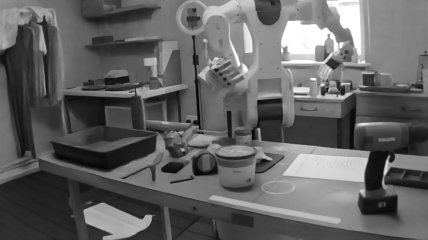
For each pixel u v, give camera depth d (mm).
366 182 802
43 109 3569
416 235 671
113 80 3696
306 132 2940
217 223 1792
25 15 3017
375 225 743
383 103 2159
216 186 1040
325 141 2863
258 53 1617
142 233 2285
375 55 2529
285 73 1651
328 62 2239
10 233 2248
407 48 2386
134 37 3579
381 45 2490
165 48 3276
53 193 2960
